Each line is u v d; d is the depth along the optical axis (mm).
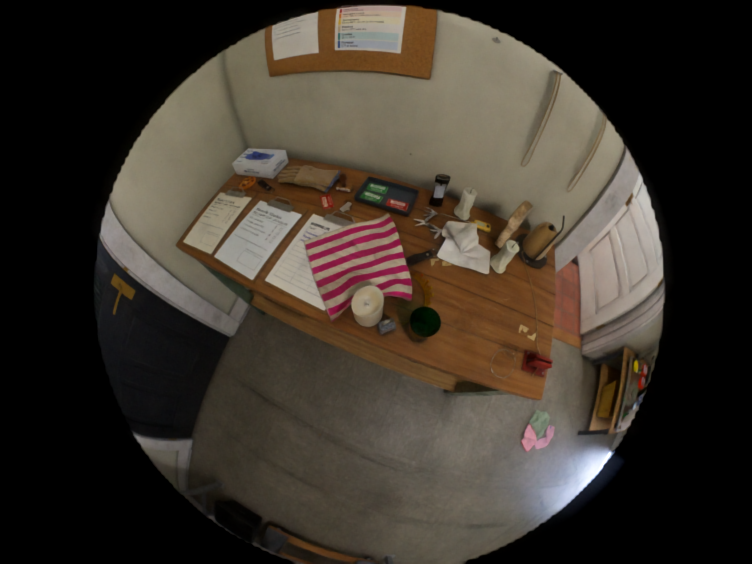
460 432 1212
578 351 1404
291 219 751
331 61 472
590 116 280
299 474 1074
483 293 655
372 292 566
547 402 1258
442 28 280
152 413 701
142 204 511
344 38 378
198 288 1015
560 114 363
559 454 1060
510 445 1151
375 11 244
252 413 1220
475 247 706
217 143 761
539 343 591
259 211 770
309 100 648
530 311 634
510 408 1262
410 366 1180
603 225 549
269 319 1488
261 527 806
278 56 450
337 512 966
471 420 1242
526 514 833
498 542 693
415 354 581
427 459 1144
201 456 1017
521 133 498
